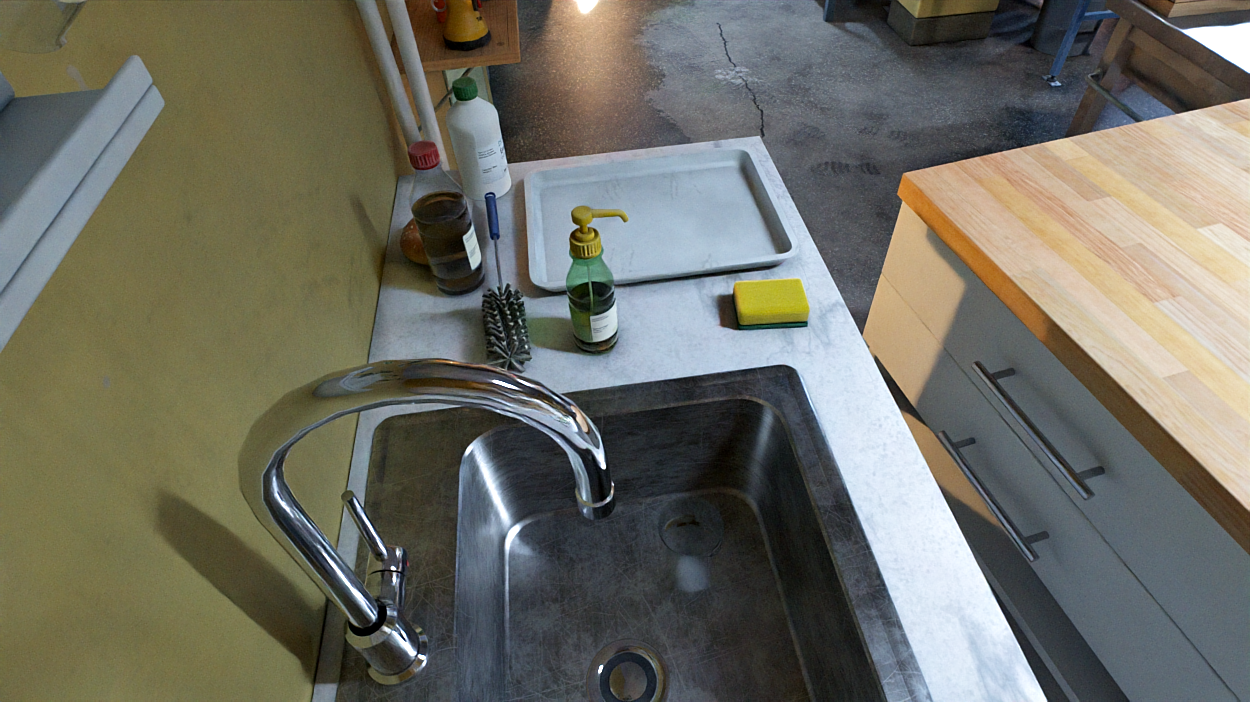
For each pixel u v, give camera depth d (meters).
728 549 0.833
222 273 0.524
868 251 2.316
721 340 0.834
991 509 1.014
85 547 0.353
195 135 0.510
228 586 0.477
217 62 0.559
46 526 0.330
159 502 0.415
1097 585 0.845
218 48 0.563
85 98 0.329
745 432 0.810
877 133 2.813
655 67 3.293
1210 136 1.038
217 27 0.566
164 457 0.426
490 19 1.219
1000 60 3.197
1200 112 1.085
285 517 0.404
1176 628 0.748
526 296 0.902
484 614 0.708
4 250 0.235
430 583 0.638
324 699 0.575
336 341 0.743
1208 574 0.695
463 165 1.012
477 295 0.907
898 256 1.091
